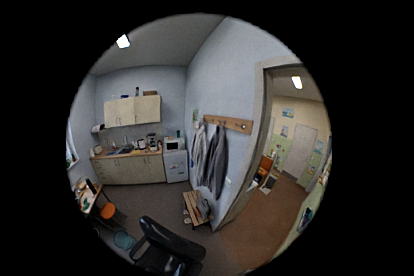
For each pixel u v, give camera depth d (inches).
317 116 35.71
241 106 20.35
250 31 7.18
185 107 79.80
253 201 60.72
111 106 45.19
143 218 15.12
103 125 51.68
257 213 48.49
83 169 29.62
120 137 66.99
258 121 15.96
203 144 42.79
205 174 37.98
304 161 59.52
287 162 85.65
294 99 62.17
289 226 26.12
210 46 25.76
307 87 27.32
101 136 56.05
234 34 11.92
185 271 9.82
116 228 25.67
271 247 18.86
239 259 19.23
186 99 74.62
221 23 12.41
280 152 98.01
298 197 47.58
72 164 17.65
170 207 55.94
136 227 33.52
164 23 11.76
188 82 65.45
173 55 44.02
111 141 63.43
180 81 70.52
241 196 26.35
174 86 70.68
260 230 34.26
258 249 21.62
